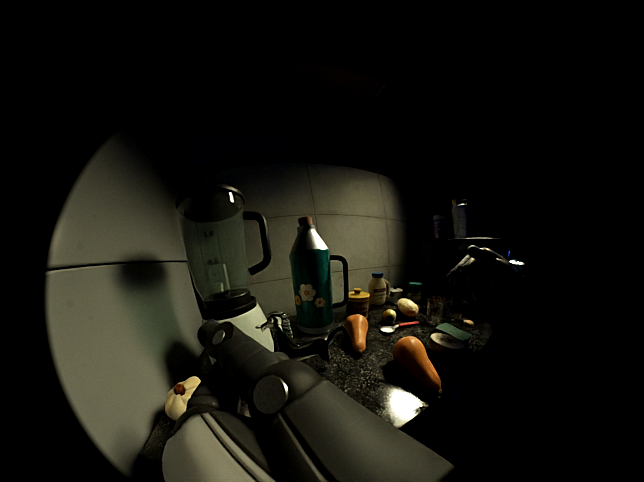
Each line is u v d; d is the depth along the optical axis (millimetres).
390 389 165
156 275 266
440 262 367
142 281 219
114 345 130
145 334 209
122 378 126
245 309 242
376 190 461
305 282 349
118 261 155
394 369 201
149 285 240
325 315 372
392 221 511
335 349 306
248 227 455
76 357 60
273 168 399
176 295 345
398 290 468
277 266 508
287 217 462
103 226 111
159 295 273
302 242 333
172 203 316
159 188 243
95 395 69
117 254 151
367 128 353
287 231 477
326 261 337
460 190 488
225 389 55
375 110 304
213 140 323
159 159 208
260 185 414
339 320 449
